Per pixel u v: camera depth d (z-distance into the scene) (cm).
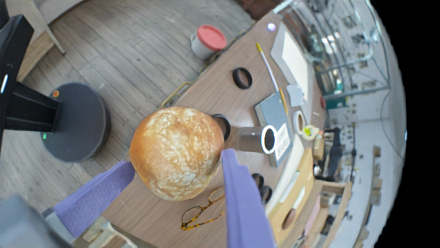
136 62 112.1
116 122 104.4
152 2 120.9
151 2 120.5
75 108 73.2
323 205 112.6
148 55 115.8
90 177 94.2
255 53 34.0
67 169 88.0
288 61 41.5
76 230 5.6
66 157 69.1
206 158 9.9
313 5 122.6
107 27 104.4
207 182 11.0
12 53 10.0
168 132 10.2
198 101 26.4
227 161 8.4
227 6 161.4
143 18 116.4
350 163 170.6
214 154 10.3
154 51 117.7
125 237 33.5
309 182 39.1
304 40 249.4
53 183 81.4
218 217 24.5
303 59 52.2
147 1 119.1
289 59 42.4
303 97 32.5
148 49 116.1
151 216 22.0
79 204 6.8
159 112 12.3
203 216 25.1
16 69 13.0
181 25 129.1
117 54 107.2
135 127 108.8
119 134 104.6
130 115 108.1
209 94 27.2
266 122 29.1
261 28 38.5
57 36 86.1
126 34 110.2
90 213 7.4
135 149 11.4
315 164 46.7
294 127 37.8
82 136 73.9
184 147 9.7
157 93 116.1
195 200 24.8
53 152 65.9
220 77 28.5
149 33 117.4
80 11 93.6
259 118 30.7
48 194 77.7
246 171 6.5
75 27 92.9
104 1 102.6
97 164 97.1
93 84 99.8
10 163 62.3
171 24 125.5
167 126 10.6
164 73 119.2
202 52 121.6
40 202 72.4
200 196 25.2
